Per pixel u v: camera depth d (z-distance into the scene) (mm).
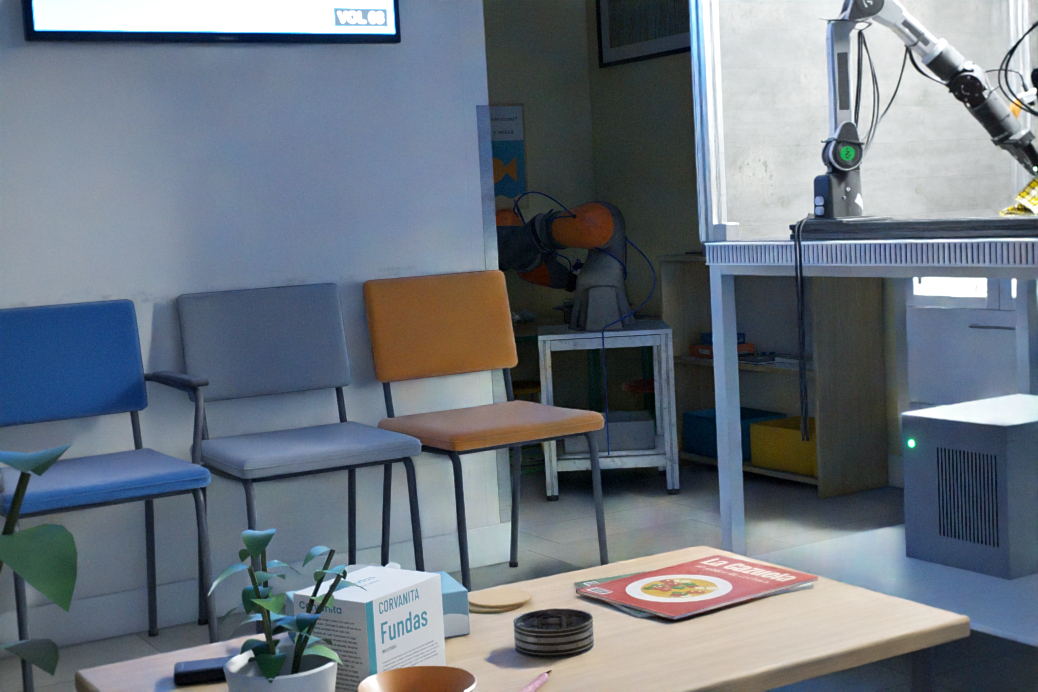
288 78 3944
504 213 5527
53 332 3563
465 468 4270
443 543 4232
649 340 5136
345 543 4093
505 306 4166
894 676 3139
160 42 3706
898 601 2022
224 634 3741
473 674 1807
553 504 5132
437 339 4045
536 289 6412
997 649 3281
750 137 3235
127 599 3784
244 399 3927
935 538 3124
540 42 6362
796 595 2080
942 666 3186
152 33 3672
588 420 3823
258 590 1511
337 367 3911
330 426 3868
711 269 3176
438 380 4212
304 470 3463
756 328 5643
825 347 4955
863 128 3402
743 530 3217
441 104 4174
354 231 4061
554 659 1849
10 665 3575
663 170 6094
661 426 5534
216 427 3892
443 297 4071
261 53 3903
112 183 3726
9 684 3425
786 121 3284
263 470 3412
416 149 4142
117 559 3778
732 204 3218
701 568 2219
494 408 4061
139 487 3251
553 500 5187
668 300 5658
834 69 2853
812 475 5055
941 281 4470
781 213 3290
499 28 6259
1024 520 2979
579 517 4897
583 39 6469
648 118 6149
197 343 3748
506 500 4341
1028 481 2979
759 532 4537
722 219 3156
